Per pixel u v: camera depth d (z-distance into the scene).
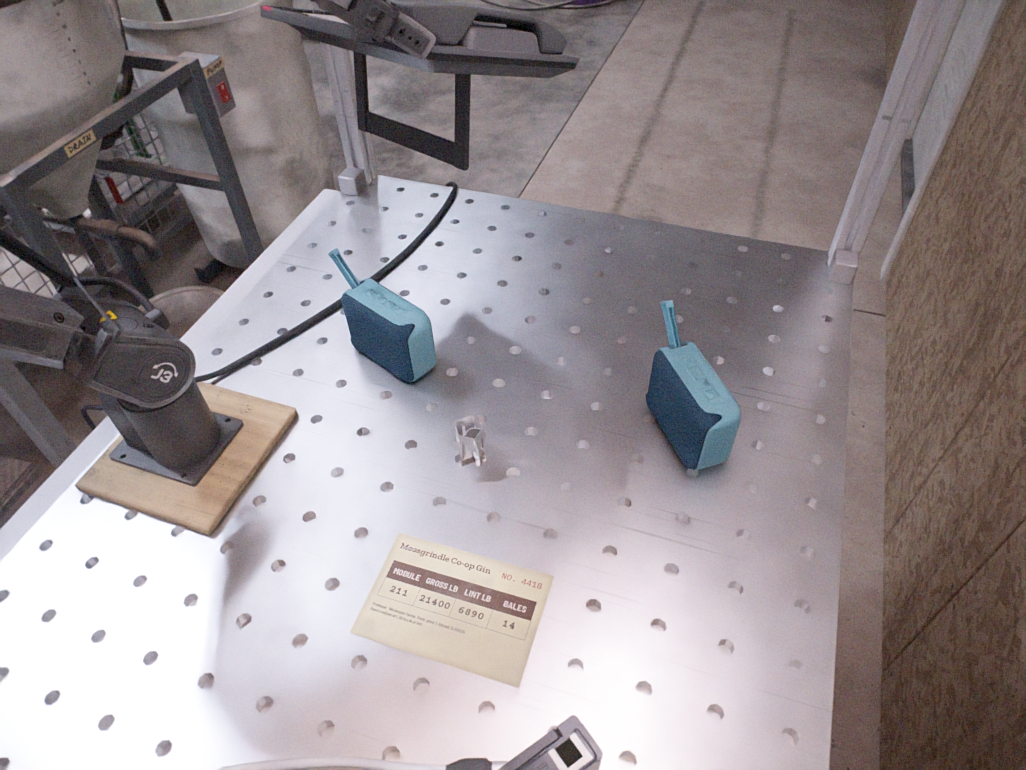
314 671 0.535
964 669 1.023
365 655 0.542
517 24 0.636
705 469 0.650
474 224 0.929
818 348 0.757
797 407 0.697
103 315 0.530
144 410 0.596
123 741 0.504
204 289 1.865
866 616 1.458
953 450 1.281
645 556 0.592
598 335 0.777
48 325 0.495
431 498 0.639
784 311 0.794
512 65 0.630
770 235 2.366
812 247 2.315
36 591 0.587
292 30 1.865
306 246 0.908
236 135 1.875
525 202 0.960
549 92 3.145
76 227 1.607
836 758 1.277
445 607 0.566
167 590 0.584
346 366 0.757
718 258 0.863
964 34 2.309
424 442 0.683
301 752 0.496
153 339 0.548
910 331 1.761
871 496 1.656
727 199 2.521
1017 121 1.348
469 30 0.589
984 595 1.020
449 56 0.578
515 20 0.616
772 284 0.826
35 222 1.236
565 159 2.744
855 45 3.401
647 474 0.649
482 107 3.066
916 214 1.985
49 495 0.658
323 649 0.546
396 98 3.155
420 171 2.719
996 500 1.057
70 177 1.455
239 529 0.623
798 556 0.587
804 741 0.489
